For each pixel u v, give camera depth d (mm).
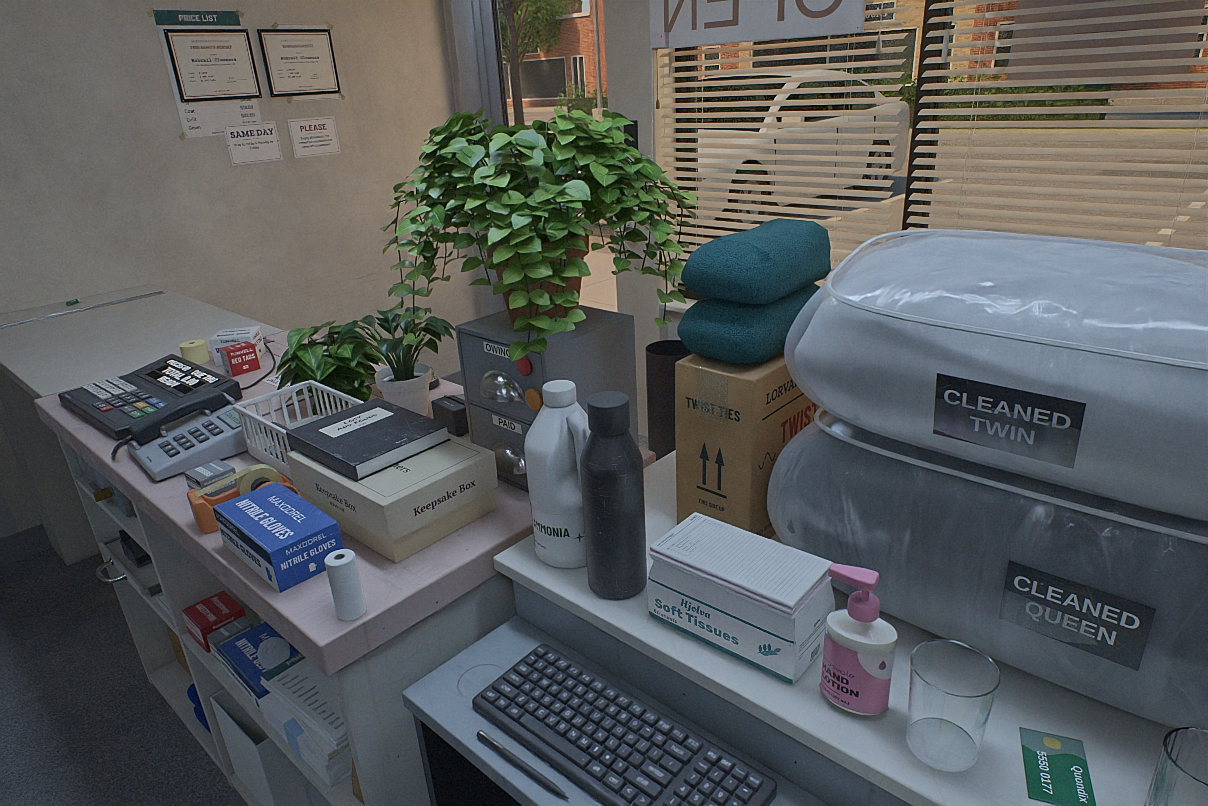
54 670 2200
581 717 907
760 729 841
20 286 2571
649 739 876
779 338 980
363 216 3425
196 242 2942
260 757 1564
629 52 2797
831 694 790
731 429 996
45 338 2247
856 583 735
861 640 745
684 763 841
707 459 1043
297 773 1642
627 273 3161
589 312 1259
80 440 1547
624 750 859
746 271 909
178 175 2842
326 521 1072
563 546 1031
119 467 1419
